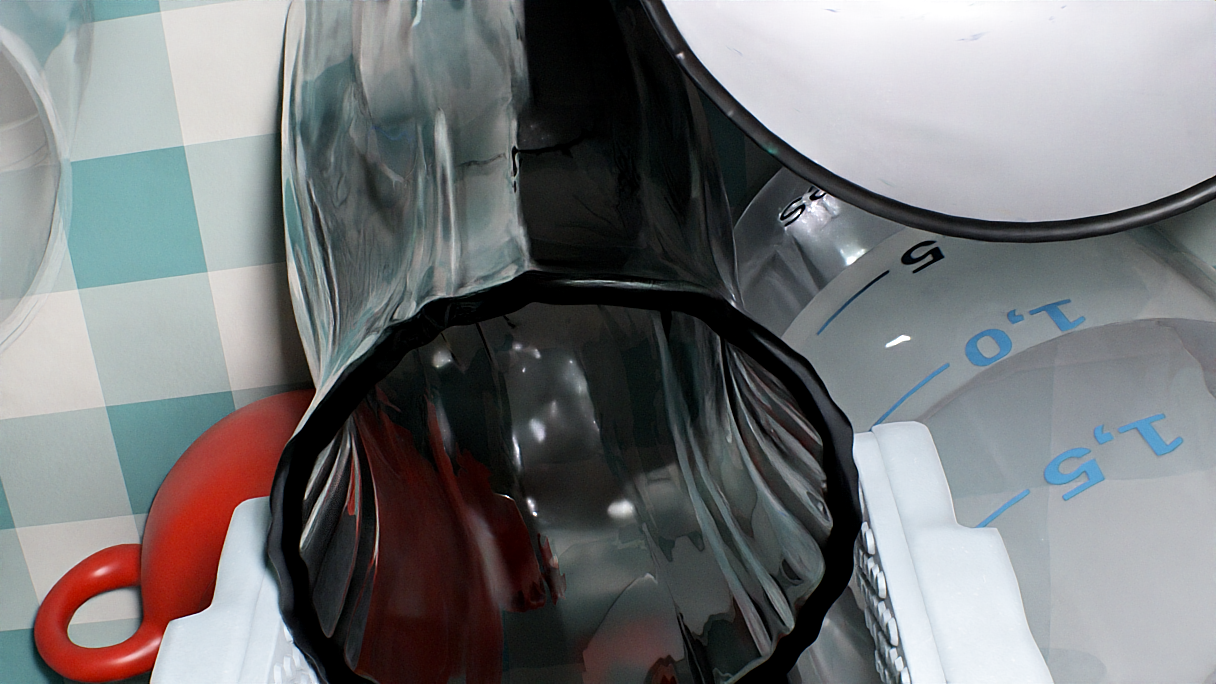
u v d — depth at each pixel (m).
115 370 0.394
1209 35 0.204
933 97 0.219
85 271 0.381
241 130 0.371
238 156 0.374
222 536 0.359
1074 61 0.220
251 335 0.394
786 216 0.360
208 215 0.379
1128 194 0.185
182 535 0.362
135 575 0.402
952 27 0.244
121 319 0.388
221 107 0.368
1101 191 0.188
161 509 0.372
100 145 0.368
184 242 0.381
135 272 0.383
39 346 0.389
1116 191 0.187
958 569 0.178
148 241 0.380
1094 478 0.234
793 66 0.219
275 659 0.183
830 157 0.182
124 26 0.356
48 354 0.390
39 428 0.398
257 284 0.389
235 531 0.205
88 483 0.407
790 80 0.211
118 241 0.379
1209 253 0.417
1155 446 0.234
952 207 0.183
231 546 0.202
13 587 0.418
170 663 0.181
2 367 0.390
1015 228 0.180
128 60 0.360
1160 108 0.199
